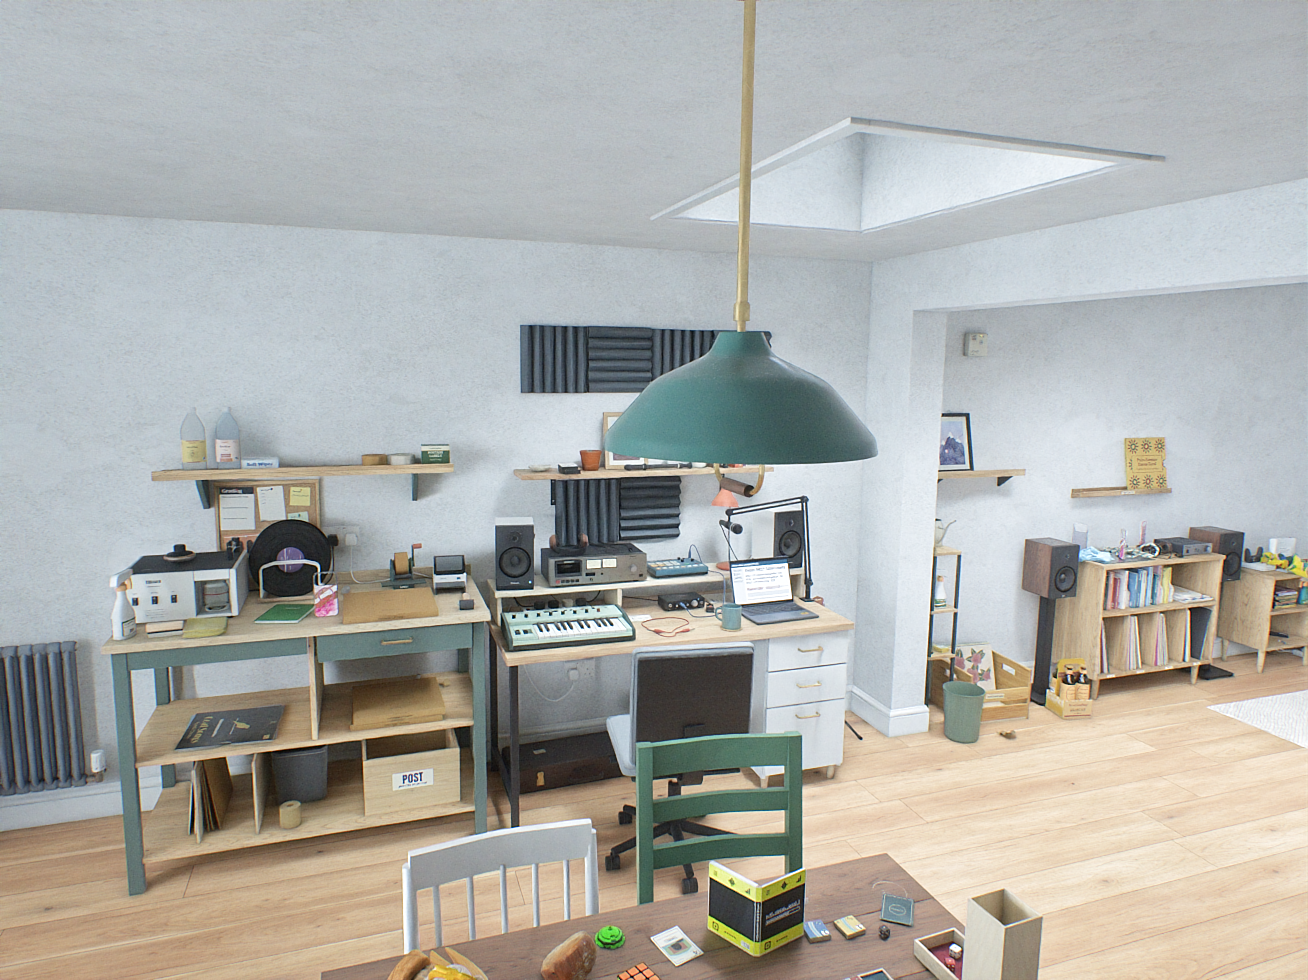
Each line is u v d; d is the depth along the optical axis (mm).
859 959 1539
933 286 3720
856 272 4132
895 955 1551
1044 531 4750
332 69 1504
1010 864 3083
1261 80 1499
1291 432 5314
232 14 1269
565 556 3544
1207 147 1952
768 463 970
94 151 2126
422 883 1628
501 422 3652
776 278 3994
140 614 2891
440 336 3520
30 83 1602
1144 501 4974
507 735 3834
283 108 1741
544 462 3739
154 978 2462
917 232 3234
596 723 3973
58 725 3144
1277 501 5356
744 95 1089
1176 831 3318
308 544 3281
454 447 3600
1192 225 2556
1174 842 3241
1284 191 2300
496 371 3616
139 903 2800
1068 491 4769
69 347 3090
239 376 3289
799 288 4041
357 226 3264
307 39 1364
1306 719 4385
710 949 1560
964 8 1215
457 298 3522
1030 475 4663
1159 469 4930
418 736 3557
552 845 1720
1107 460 4835
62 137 1994
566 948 1458
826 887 1751
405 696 3263
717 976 1492
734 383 1028
